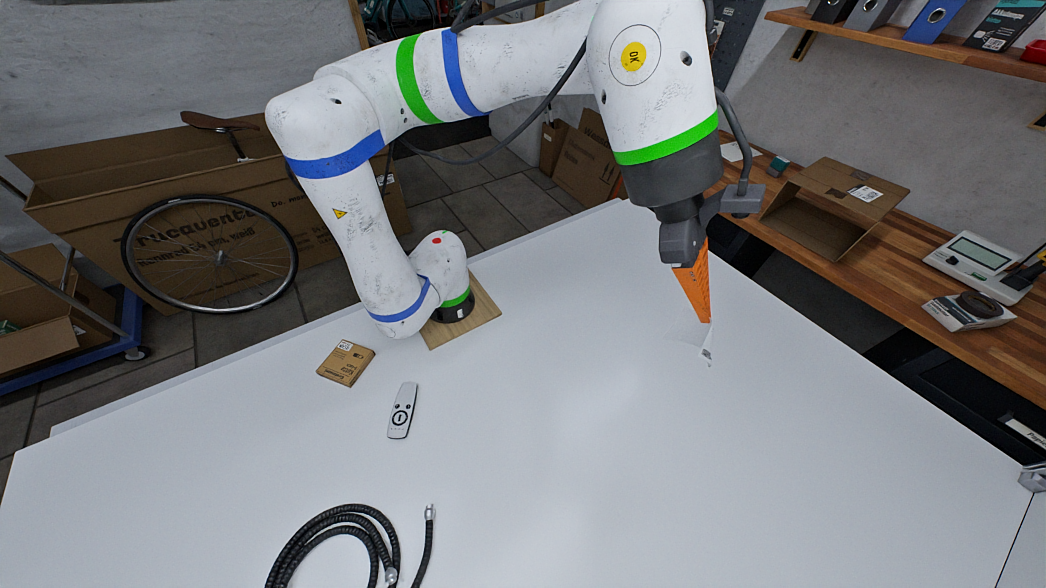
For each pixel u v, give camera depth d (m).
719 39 1.651
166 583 0.612
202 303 1.955
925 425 0.855
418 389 0.864
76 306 1.423
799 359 0.966
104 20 1.334
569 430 0.811
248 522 0.673
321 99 0.438
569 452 0.779
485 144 3.340
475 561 0.646
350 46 1.792
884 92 1.302
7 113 1.344
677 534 0.686
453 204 2.676
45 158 1.441
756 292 1.128
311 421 0.803
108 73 1.421
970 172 1.216
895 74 1.262
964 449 0.821
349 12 1.714
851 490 0.752
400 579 0.626
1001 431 0.959
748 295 1.118
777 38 1.498
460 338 0.967
